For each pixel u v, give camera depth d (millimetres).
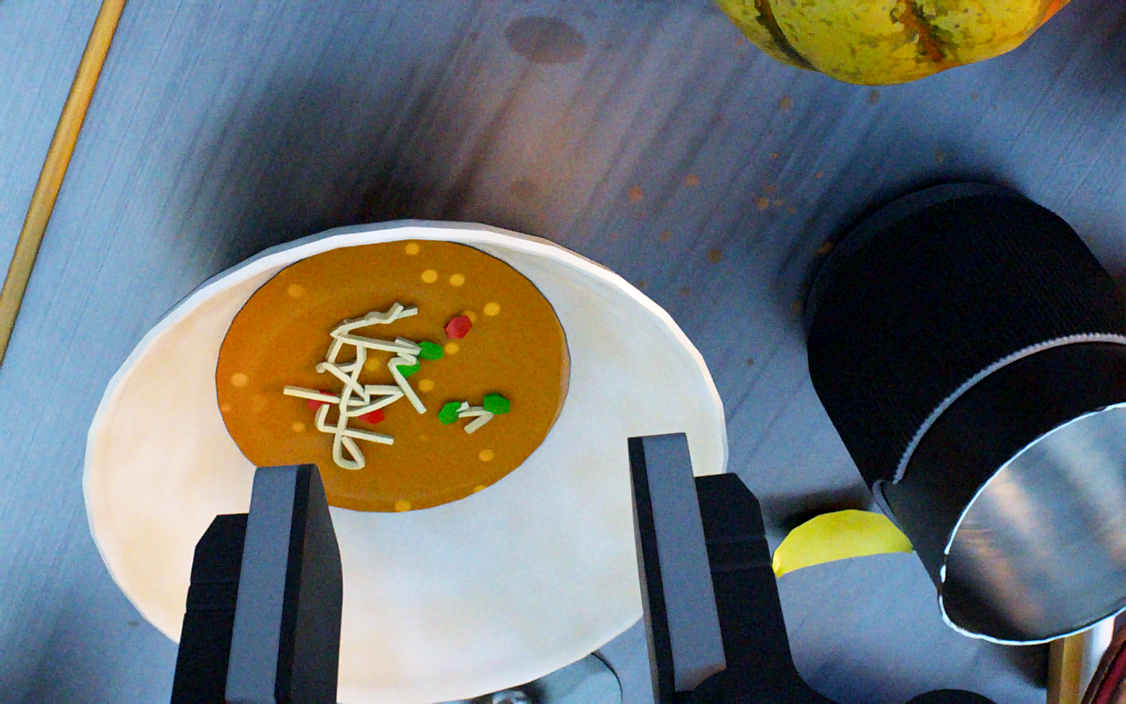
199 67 377
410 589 418
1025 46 411
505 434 423
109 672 469
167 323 332
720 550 164
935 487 353
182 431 388
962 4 298
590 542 410
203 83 379
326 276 390
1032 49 412
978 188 421
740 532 166
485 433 421
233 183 393
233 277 329
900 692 533
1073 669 489
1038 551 399
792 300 439
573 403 417
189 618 160
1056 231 403
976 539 405
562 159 405
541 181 407
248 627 154
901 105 414
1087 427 421
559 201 411
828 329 413
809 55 321
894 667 525
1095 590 380
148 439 373
